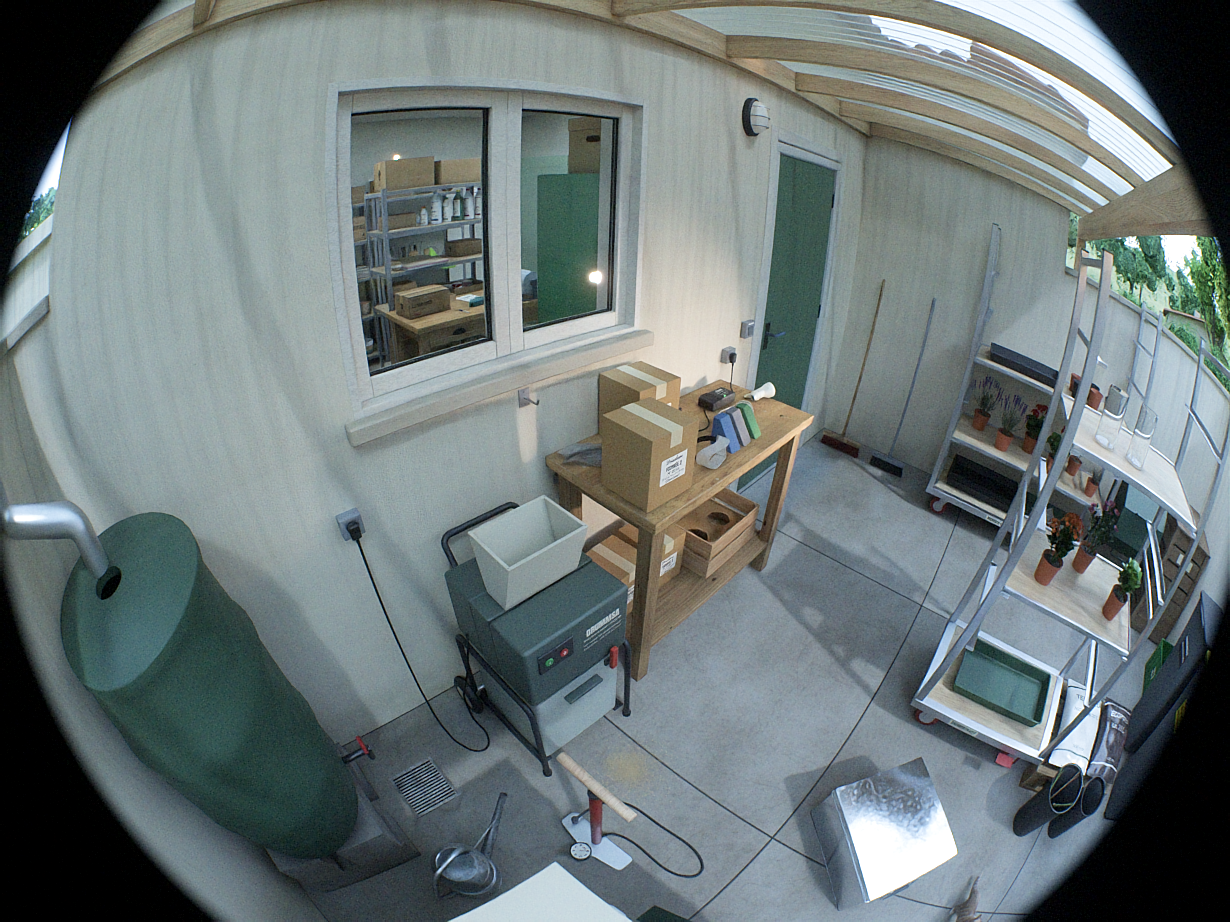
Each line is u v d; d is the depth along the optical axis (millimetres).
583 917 526
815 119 2182
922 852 859
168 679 442
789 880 1053
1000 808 1020
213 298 773
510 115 1159
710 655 1996
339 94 800
